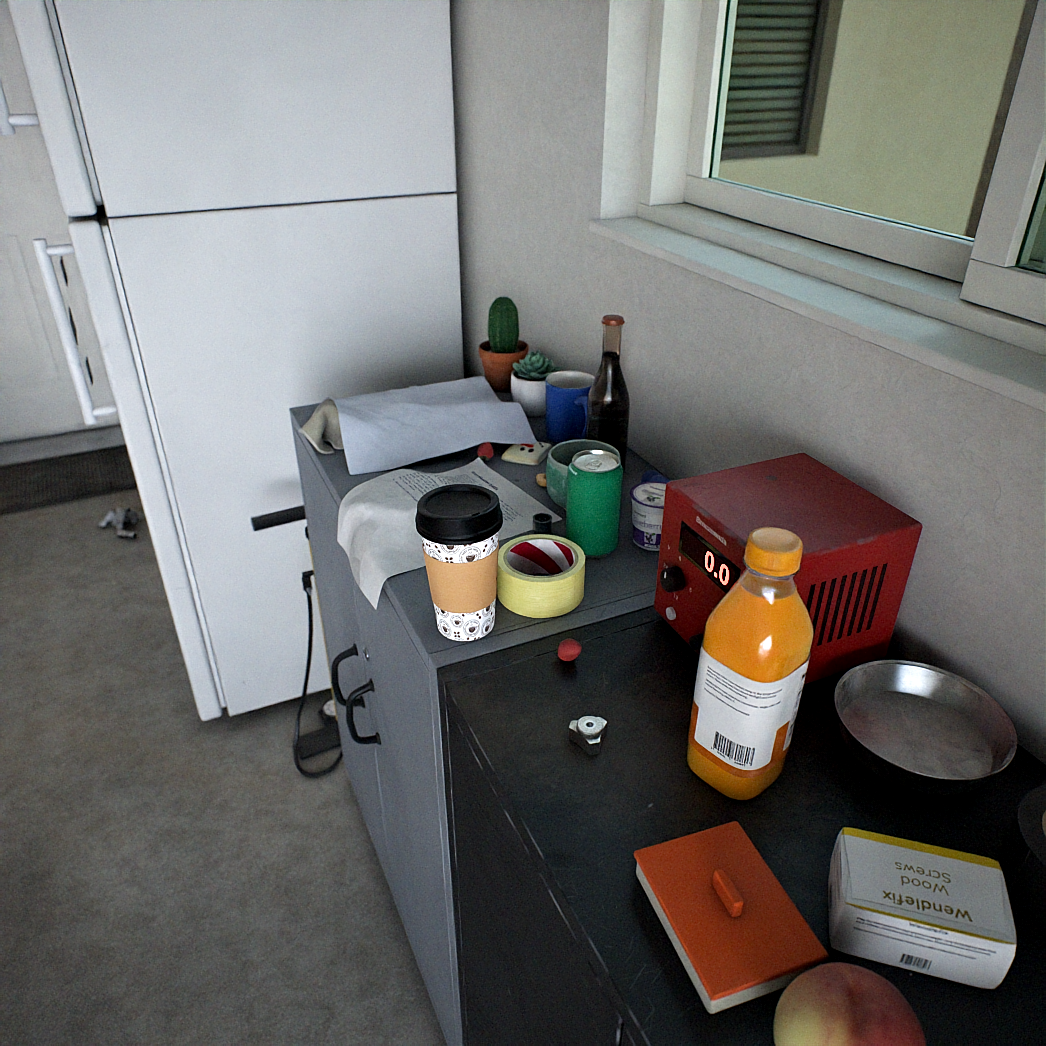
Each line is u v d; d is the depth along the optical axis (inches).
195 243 59.19
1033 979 22.79
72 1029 56.18
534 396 54.18
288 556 74.08
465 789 33.62
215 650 75.46
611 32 44.28
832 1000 19.45
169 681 85.93
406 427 51.12
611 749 30.00
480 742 30.28
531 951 29.76
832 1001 19.43
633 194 49.22
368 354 68.42
